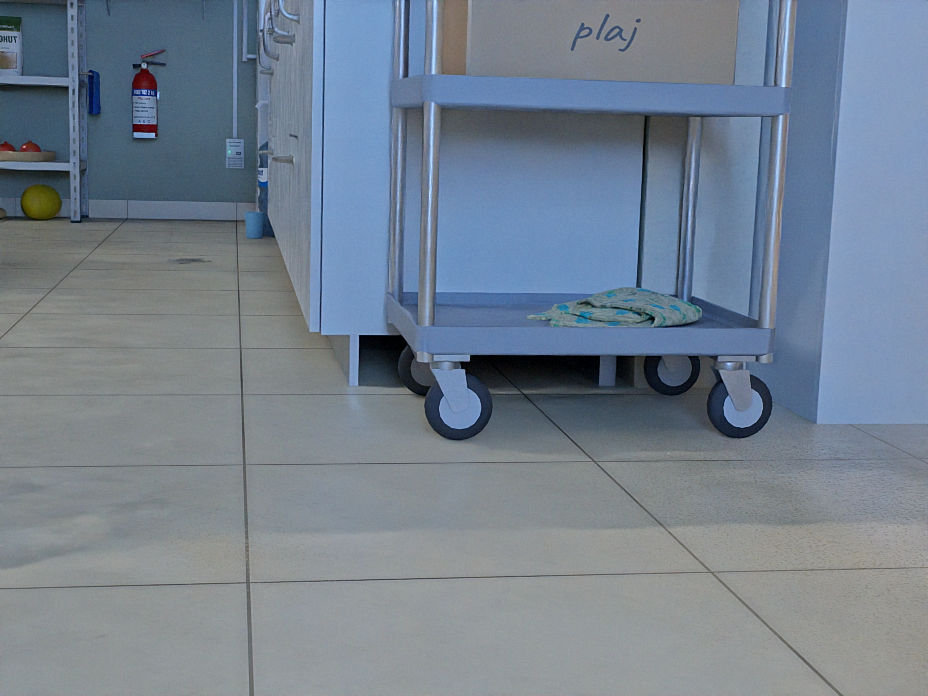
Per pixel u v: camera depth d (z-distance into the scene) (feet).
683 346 6.626
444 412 6.566
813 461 6.426
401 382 8.077
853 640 4.157
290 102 10.522
